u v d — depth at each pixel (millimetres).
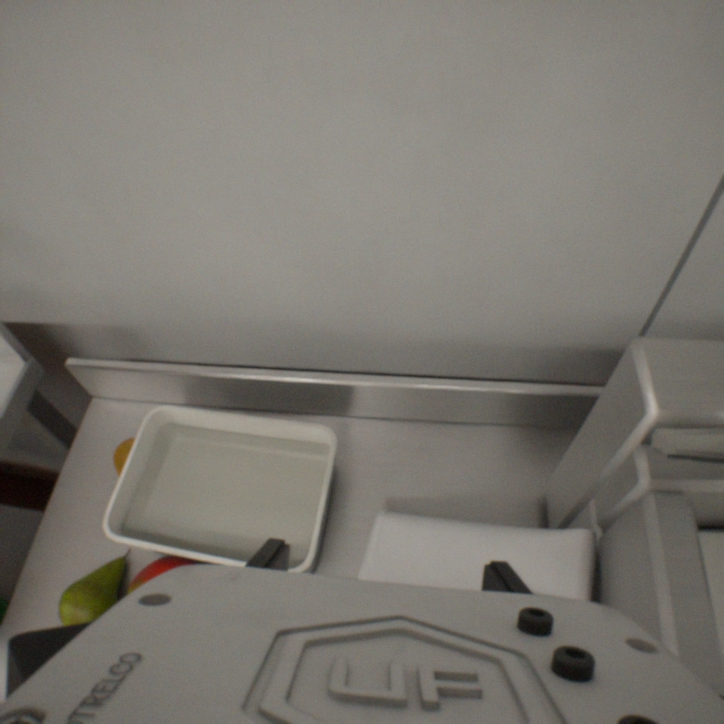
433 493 593
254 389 627
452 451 623
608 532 361
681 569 276
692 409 306
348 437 642
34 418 678
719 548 340
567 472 482
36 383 655
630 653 73
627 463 338
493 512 575
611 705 57
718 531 349
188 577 90
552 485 533
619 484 349
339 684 58
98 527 580
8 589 1053
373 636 75
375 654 69
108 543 568
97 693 50
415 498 590
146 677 55
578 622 85
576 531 381
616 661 70
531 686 61
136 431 659
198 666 59
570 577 367
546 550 388
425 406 620
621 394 358
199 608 77
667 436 323
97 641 63
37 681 52
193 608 77
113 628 67
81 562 554
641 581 296
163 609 75
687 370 323
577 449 455
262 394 635
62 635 97
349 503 590
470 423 645
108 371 629
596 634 80
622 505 345
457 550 444
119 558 543
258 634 70
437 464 614
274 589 89
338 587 93
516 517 570
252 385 619
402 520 501
